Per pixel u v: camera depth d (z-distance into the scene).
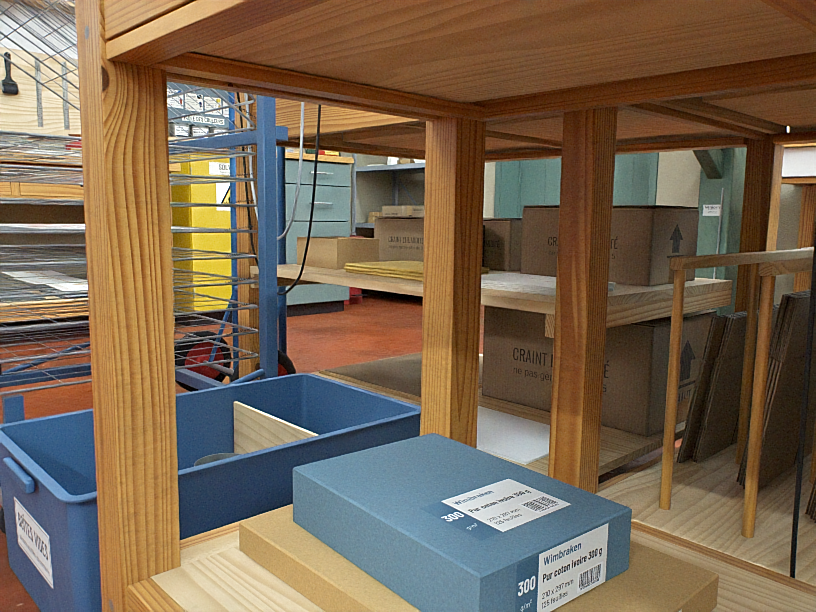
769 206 1.465
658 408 1.381
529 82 0.814
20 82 3.278
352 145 1.883
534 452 1.244
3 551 1.147
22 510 0.985
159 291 0.709
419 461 0.802
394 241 1.904
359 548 0.682
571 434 1.046
